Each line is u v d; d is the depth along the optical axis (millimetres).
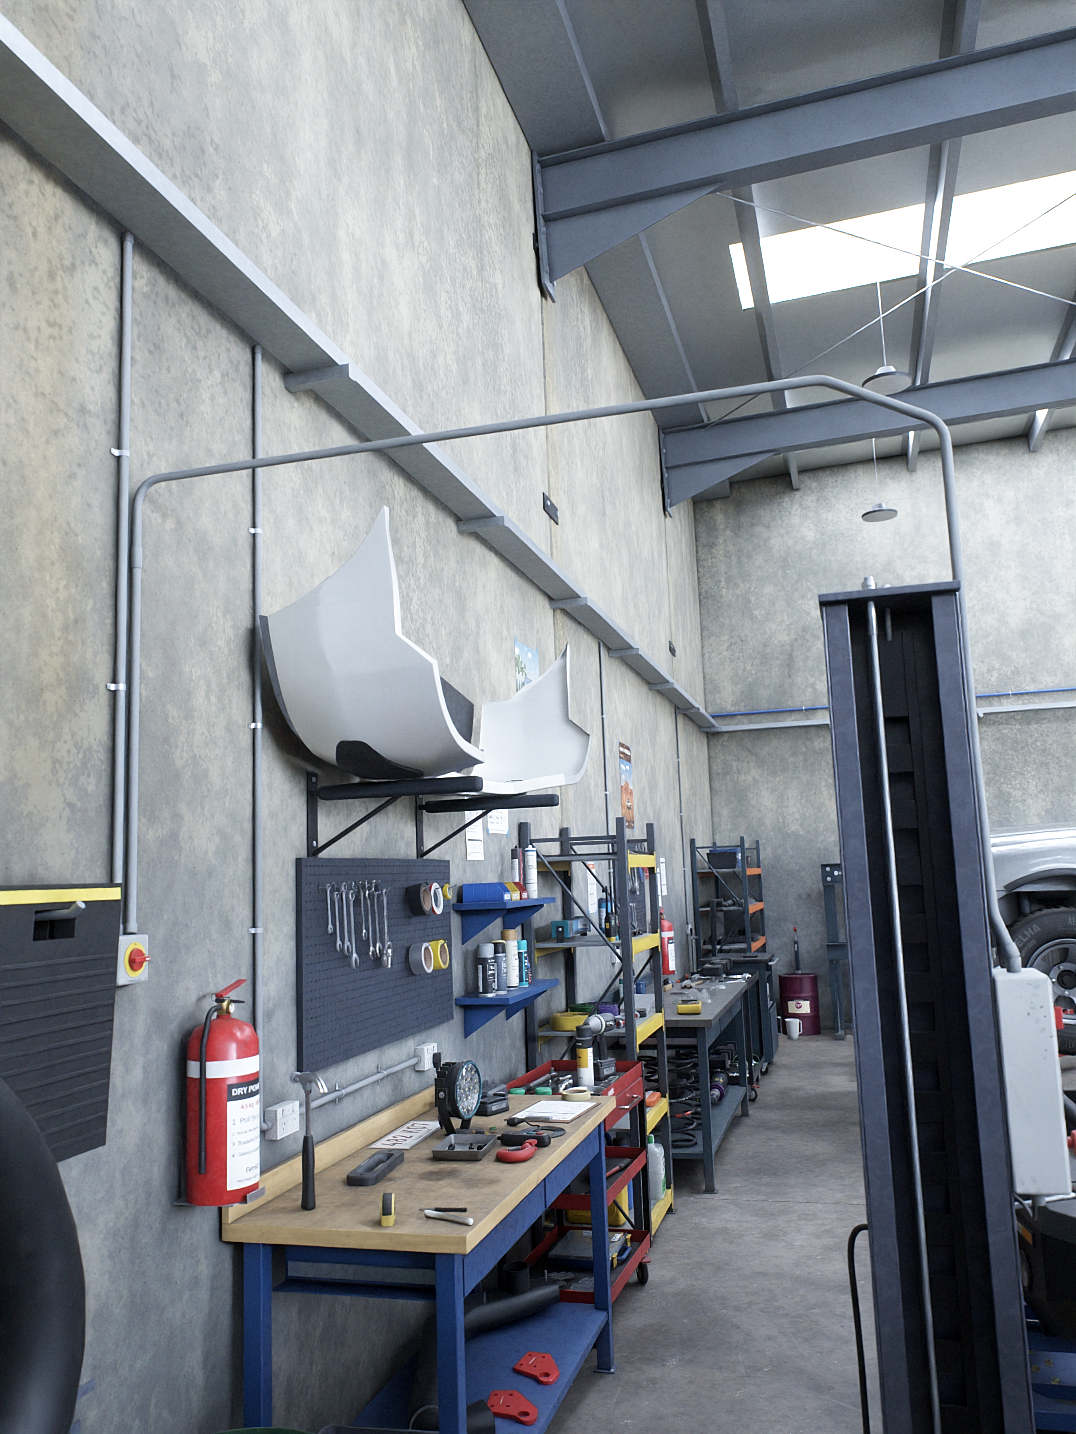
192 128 2944
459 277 5057
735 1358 3920
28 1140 1585
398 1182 2984
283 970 3075
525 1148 3185
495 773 4406
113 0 2644
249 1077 2546
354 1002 3435
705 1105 6006
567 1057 5843
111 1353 2287
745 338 9383
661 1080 5713
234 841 2882
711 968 8443
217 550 2908
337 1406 3185
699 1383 3739
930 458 12226
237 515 3018
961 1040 1964
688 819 10673
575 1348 3573
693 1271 4789
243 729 2966
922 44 6150
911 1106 1864
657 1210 5273
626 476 8815
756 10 5822
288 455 2458
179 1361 2501
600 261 7772
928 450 12243
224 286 2843
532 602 5845
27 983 1971
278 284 3349
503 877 5025
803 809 12116
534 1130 3526
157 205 2497
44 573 2267
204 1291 2612
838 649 1976
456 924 4403
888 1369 1810
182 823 2666
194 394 2857
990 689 11757
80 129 2239
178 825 2650
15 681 2165
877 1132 1859
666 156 6434
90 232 2495
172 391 2762
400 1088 3770
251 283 2834
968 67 6024
